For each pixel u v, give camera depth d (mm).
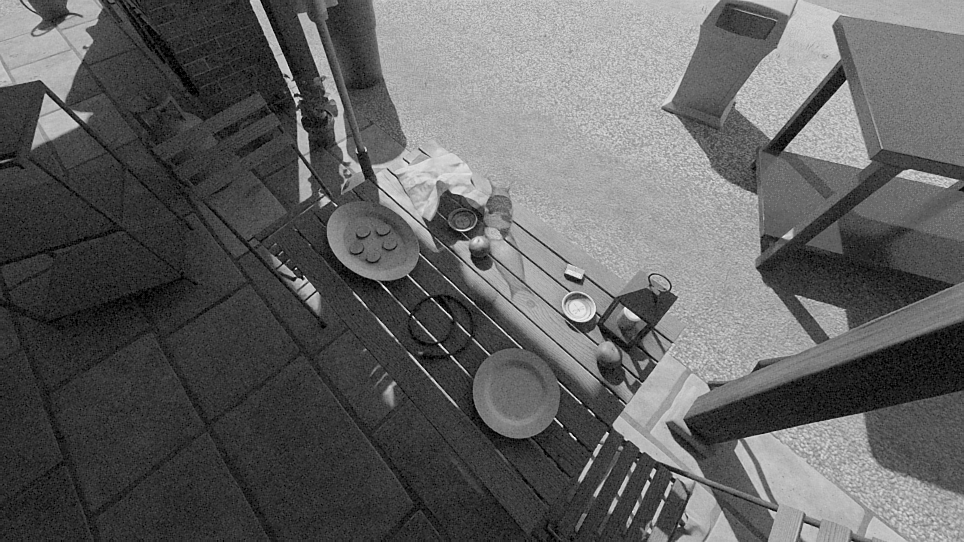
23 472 1473
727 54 2306
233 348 1750
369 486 1460
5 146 1176
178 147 1325
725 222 2183
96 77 2881
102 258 1889
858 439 1570
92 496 1434
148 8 1877
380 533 1382
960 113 1389
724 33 2221
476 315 1074
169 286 1919
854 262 1853
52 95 1396
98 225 1506
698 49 2379
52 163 2381
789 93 2864
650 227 2157
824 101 1989
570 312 1072
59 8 3331
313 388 1657
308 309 1742
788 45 3233
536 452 888
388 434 1560
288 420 1585
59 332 1782
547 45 3192
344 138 2538
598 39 3252
